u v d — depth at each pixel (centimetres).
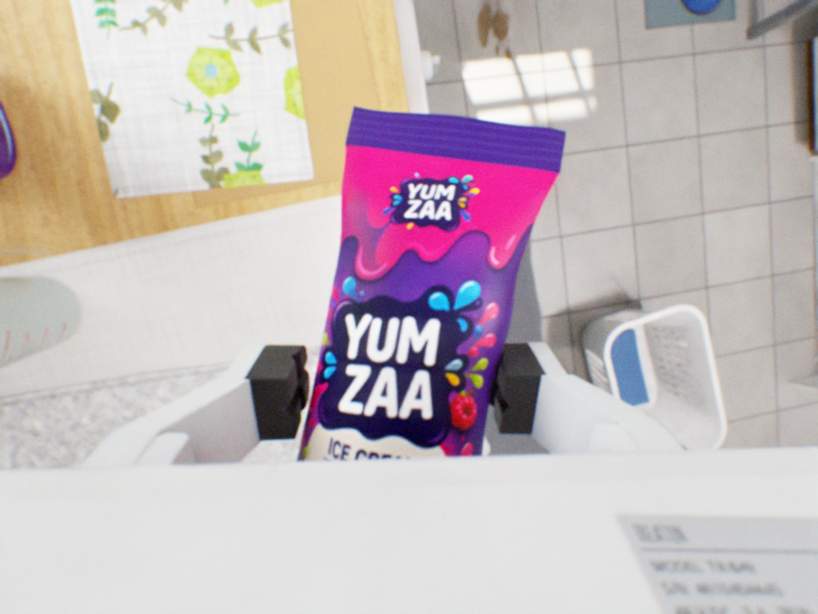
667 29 146.9
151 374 38.6
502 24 139.3
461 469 5.3
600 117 147.5
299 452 9.2
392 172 10.0
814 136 157.5
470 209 9.0
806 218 163.1
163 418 7.0
